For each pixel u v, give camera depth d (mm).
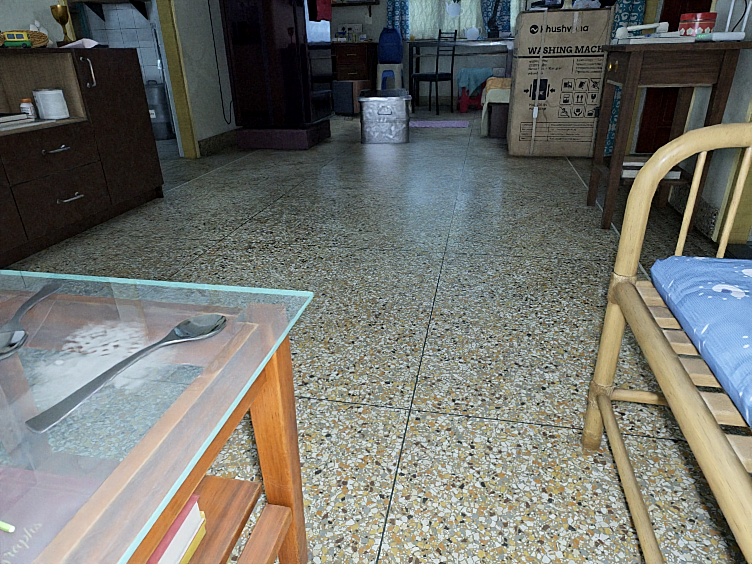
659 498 831
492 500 835
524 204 2381
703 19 1893
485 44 5539
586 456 919
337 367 1196
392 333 1332
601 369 863
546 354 1225
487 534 777
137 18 4324
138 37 4390
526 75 3226
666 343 626
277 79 3668
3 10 2123
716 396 535
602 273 1647
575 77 3177
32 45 1875
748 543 385
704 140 685
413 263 1762
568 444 948
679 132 2130
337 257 1830
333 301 1510
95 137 2139
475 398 1078
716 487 437
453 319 1393
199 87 3606
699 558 733
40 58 2027
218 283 1648
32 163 1846
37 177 1872
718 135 680
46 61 2027
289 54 3578
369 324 1379
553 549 751
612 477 873
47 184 1916
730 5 1885
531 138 3377
